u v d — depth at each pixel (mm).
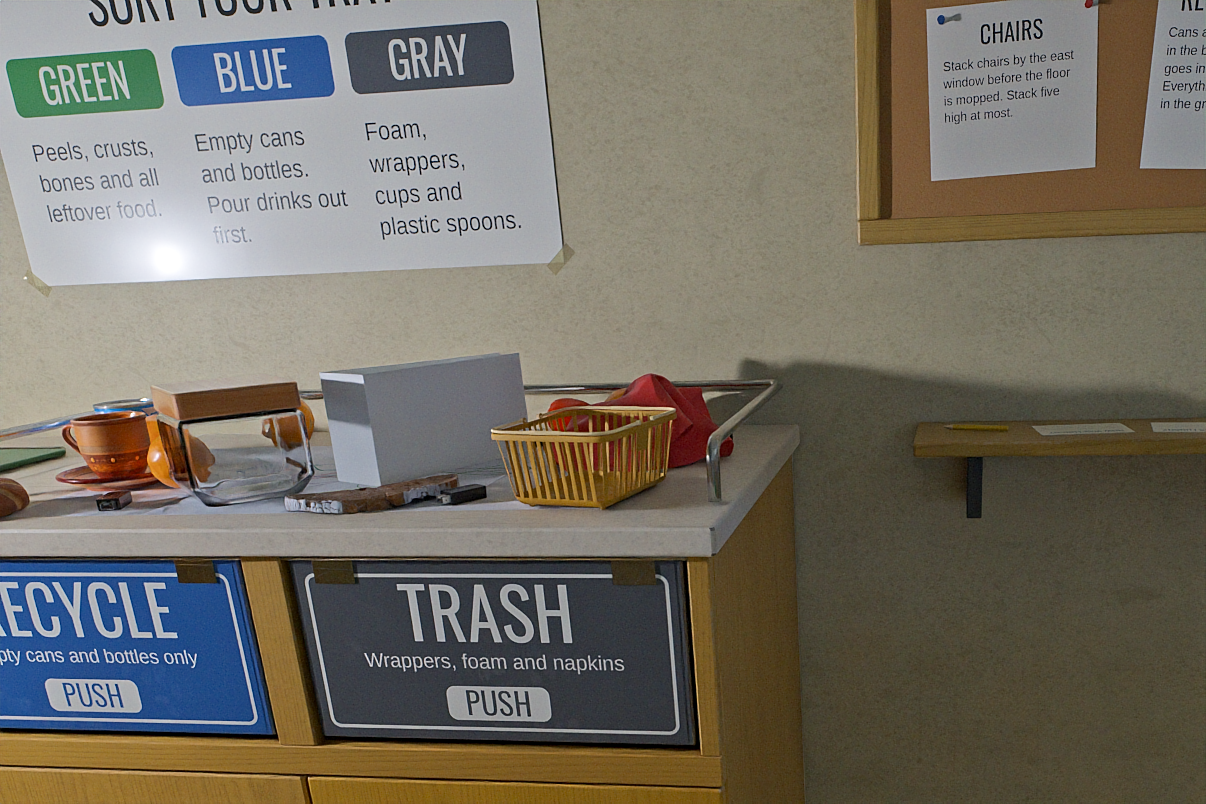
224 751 1236
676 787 1176
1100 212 1456
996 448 1431
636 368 1632
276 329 1687
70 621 1210
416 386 1321
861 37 1425
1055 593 1660
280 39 1542
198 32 1554
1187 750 1716
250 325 1690
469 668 1163
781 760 1559
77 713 1250
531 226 1582
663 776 1171
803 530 1680
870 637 1724
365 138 1572
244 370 1716
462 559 1119
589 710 1160
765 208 1533
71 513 1225
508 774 1196
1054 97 1426
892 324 1562
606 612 1120
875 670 1741
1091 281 1507
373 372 1338
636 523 1083
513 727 1180
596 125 1526
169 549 1146
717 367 1615
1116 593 1648
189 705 1226
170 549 1146
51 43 1587
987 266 1519
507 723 1179
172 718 1235
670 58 1485
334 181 1598
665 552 1073
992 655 1707
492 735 1186
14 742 1272
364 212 1607
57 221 1674
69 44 1584
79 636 1215
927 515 1647
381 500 1179
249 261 1655
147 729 1245
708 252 1563
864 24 1420
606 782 1183
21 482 1417
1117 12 1386
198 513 1200
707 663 1120
